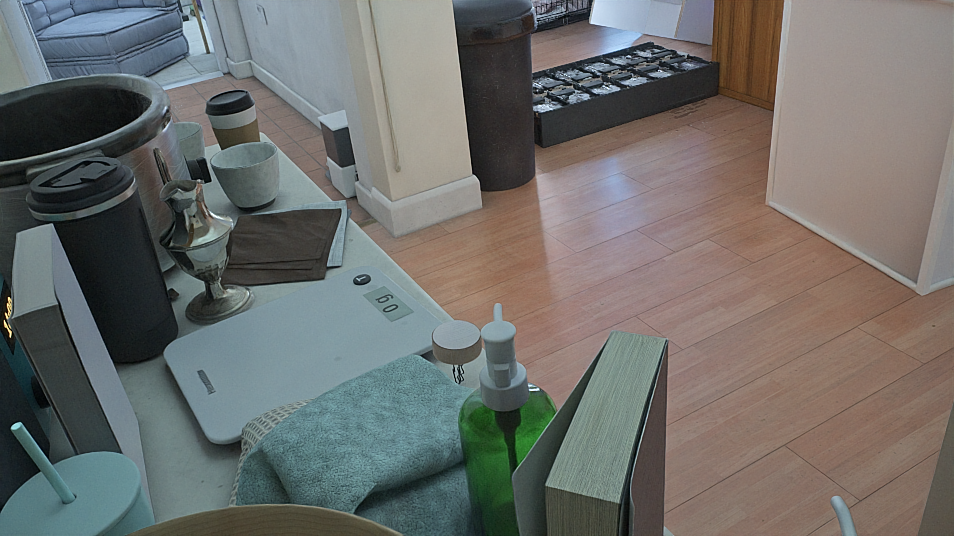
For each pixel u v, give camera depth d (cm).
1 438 50.0
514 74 284.4
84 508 45.1
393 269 83.2
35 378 60.8
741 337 213.4
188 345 71.8
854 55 222.0
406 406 55.4
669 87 356.5
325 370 66.4
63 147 98.9
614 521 31.2
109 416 52.2
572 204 291.3
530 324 228.8
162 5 515.0
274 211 95.6
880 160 223.4
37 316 46.4
